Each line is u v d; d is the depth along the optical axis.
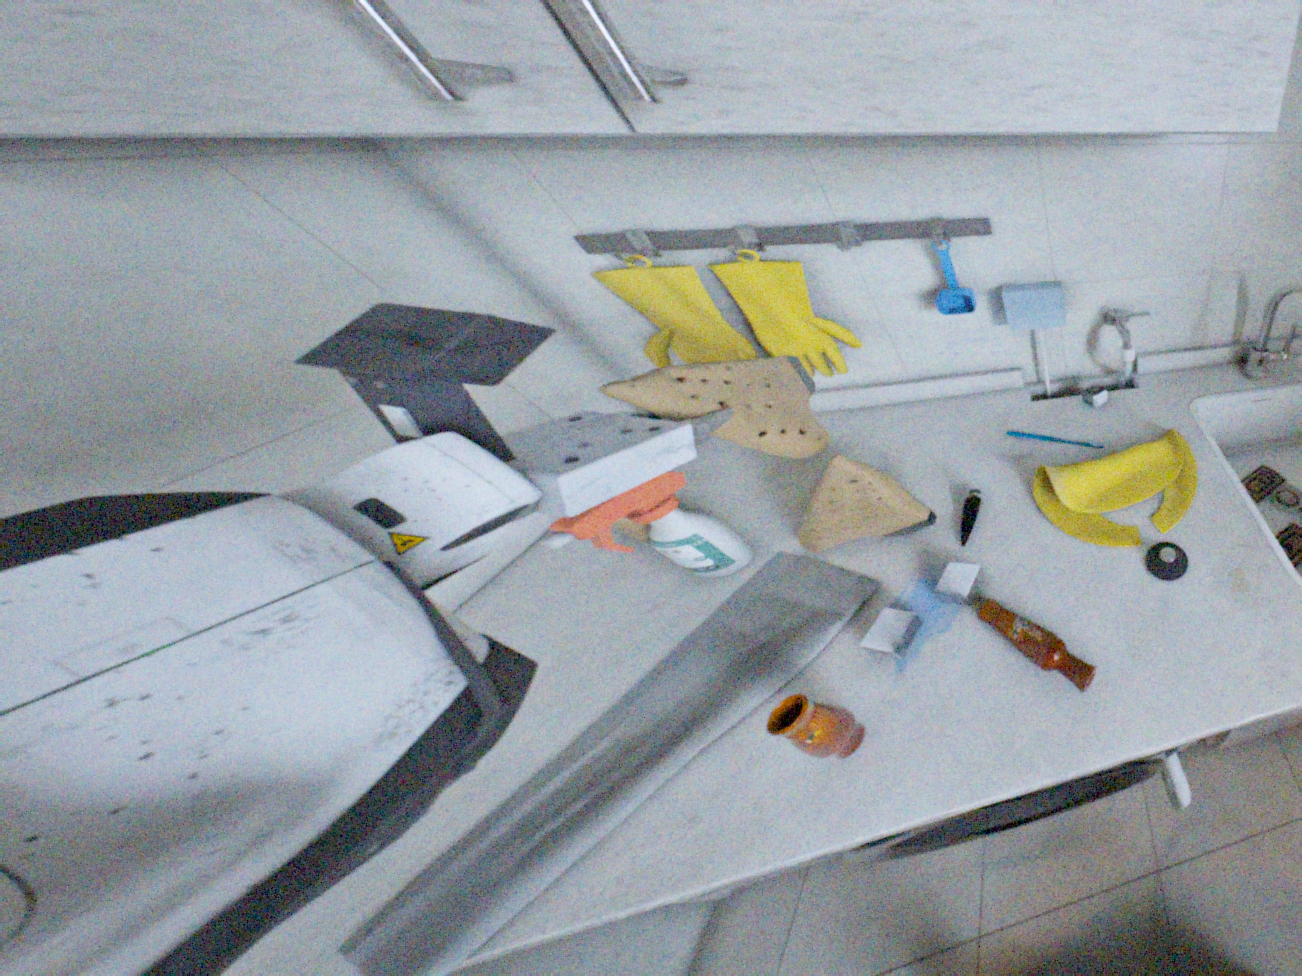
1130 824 0.768
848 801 0.325
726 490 0.607
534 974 0.475
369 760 0.128
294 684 0.129
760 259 0.606
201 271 0.346
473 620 0.446
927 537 0.536
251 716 0.122
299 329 0.388
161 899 0.089
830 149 0.544
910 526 0.524
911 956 0.645
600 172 0.507
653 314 0.581
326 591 0.144
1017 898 0.694
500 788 0.332
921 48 0.264
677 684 0.393
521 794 0.328
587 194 0.517
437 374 0.207
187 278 0.340
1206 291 0.822
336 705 0.132
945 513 0.570
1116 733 0.362
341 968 0.261
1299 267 0.837
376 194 0.445
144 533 0.125
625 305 0.604
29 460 0.280
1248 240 0.771
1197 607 0.457
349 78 0.220
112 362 0.309
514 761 0.346
